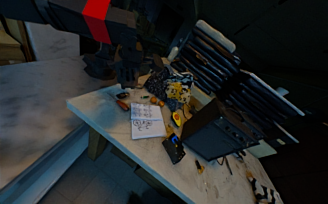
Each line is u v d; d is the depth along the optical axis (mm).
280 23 1895
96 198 652
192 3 2809
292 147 743
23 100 368
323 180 547
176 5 4159
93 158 722
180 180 342
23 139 303
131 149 324
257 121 787
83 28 138
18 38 733
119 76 223
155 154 358
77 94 502
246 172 602
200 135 405
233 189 447
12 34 737
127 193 751
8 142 284
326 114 1708
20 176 267
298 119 1988
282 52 2639
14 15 104
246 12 2258
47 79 471
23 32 709
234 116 404
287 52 2498
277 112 711
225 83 952
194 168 410
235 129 339
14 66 432
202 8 3606
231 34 3851
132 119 402
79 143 654
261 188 498
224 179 460
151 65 254
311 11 1380
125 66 239
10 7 100
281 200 598
